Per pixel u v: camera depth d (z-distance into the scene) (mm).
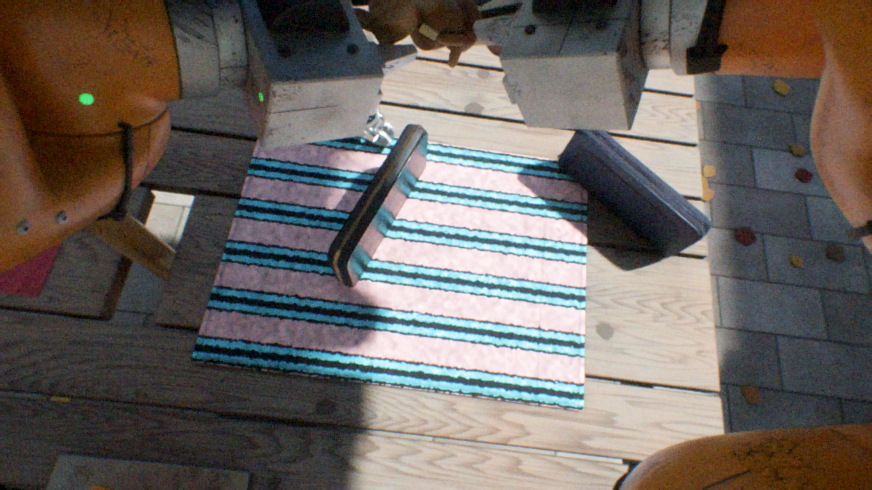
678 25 267
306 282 626
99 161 268
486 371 604
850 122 187
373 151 699
